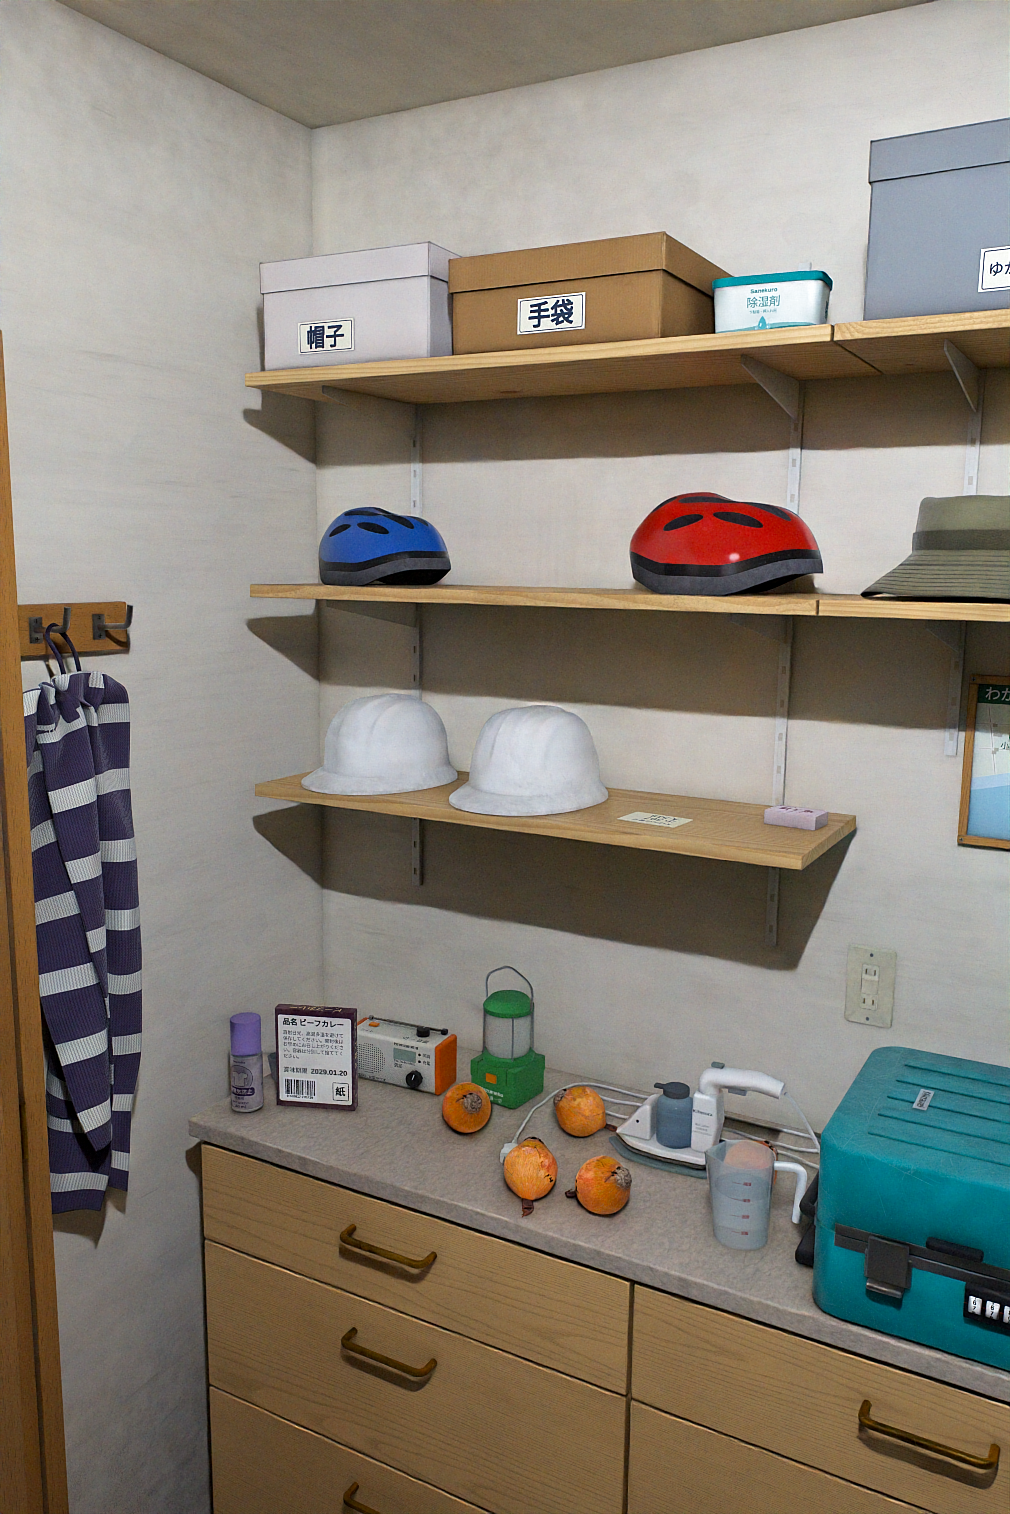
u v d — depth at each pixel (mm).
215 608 1959
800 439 1715
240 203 1924
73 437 1681
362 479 2106
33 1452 1500
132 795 1839
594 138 1813
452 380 1741
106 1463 1921
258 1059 1896
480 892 2106
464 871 2117
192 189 1832
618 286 1530
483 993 2134
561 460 1914
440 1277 1679
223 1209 1875
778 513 1578
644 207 1790
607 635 1918
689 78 1731
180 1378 2057
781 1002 1860
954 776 1687
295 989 2237
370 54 1746
